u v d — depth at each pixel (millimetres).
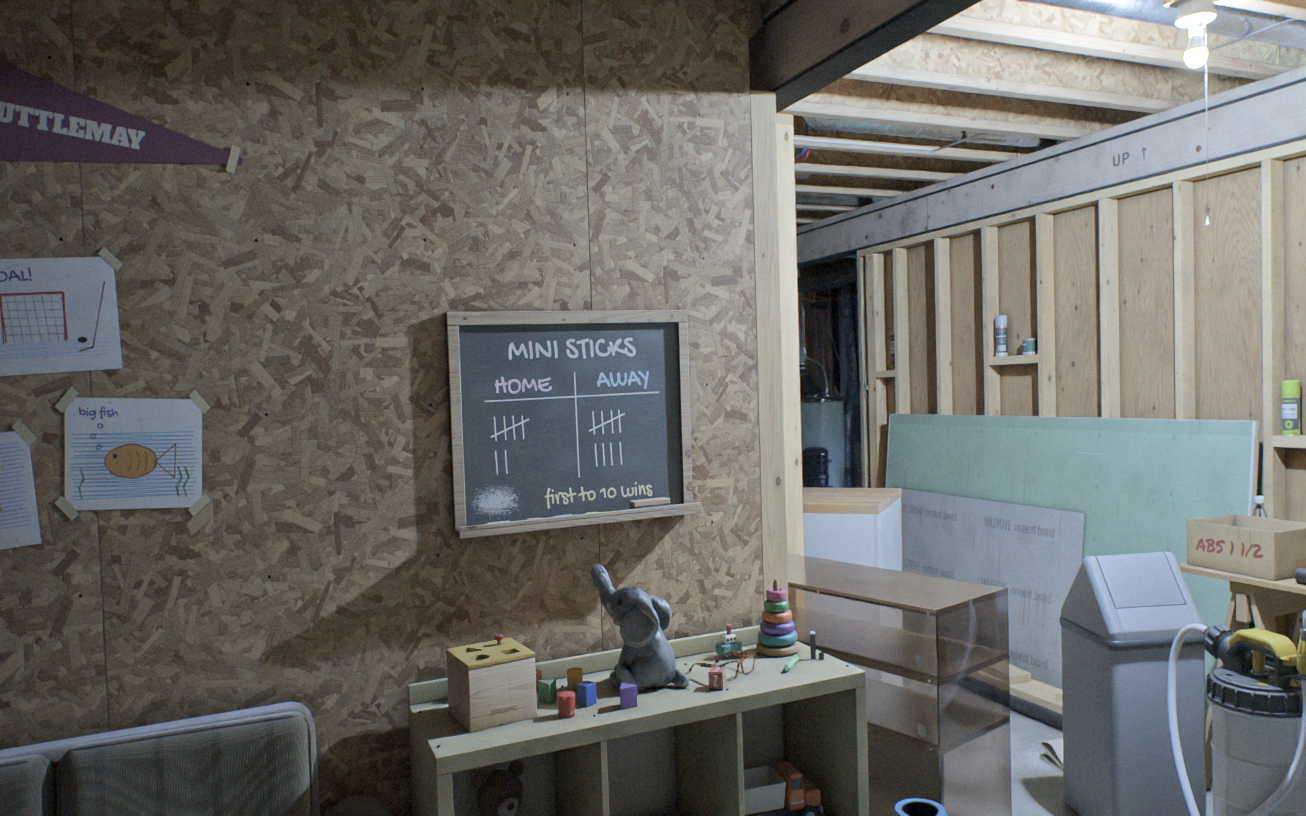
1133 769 3222
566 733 2130
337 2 2287
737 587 2780
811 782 2591
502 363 2467
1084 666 3390
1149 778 3227
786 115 4034
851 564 3686
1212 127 4054
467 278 2431
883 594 3161
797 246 7129
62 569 2074
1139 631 3207
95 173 2085
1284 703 2680
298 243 2261
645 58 2625
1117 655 3205
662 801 2652
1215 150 4046
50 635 2067
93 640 2102
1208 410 4234
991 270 5355
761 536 2811
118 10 2097
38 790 1871
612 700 2327
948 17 2276
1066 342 4952
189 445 2172
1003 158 5114
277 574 2257
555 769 2513
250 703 2238
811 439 8676
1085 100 4030
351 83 2304
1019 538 5034
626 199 2610
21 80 2023
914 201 5869
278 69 2235
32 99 2032
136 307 2123
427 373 2394
